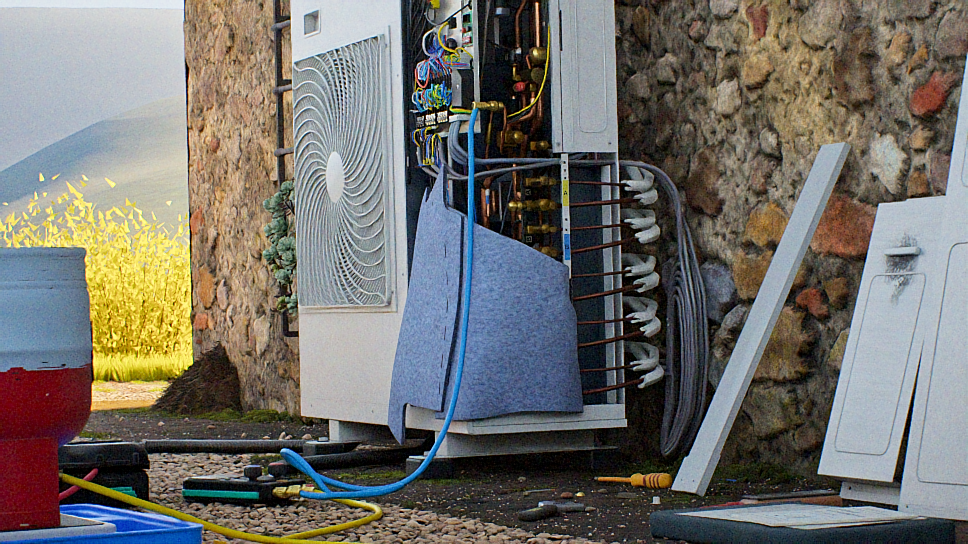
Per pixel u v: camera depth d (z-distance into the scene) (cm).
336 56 486.8
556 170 446.2
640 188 443.3
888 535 297.7
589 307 448.5
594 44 442.5
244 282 719.6
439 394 435.8
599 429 492.2
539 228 435.3
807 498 353.8
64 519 311.2
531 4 455.8
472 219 432.3
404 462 489.2
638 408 478.3
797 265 395.9
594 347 448.7
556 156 446.1
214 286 746.1
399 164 458.6
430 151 448.6
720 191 442.8
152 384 1012.2
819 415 413.5
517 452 447.8
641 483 409.6
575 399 436.1
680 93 458.7
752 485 406.9
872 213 396.1
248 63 713.2
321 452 494.3
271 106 692.6
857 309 380.1
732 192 439.8
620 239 444.1
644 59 475.7
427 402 439.4
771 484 406.7
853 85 399.1
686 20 454.7
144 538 303.0
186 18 772.4
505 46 466.0
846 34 402.8
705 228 449.3
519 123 442.3
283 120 646.1
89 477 388.1
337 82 486.0
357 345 482.5
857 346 377.0
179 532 305.5
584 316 448.0
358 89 475.6
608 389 440.5
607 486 414.4
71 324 303.4
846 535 294.7
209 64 749.9
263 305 704.1
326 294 495.9
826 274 410.8
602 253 446.9
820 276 413.0
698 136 452.1
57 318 301.2
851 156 402.4
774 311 393.8
